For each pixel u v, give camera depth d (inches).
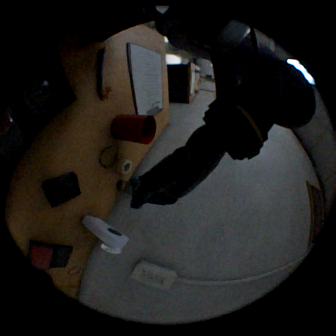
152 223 11.38
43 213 2.98
